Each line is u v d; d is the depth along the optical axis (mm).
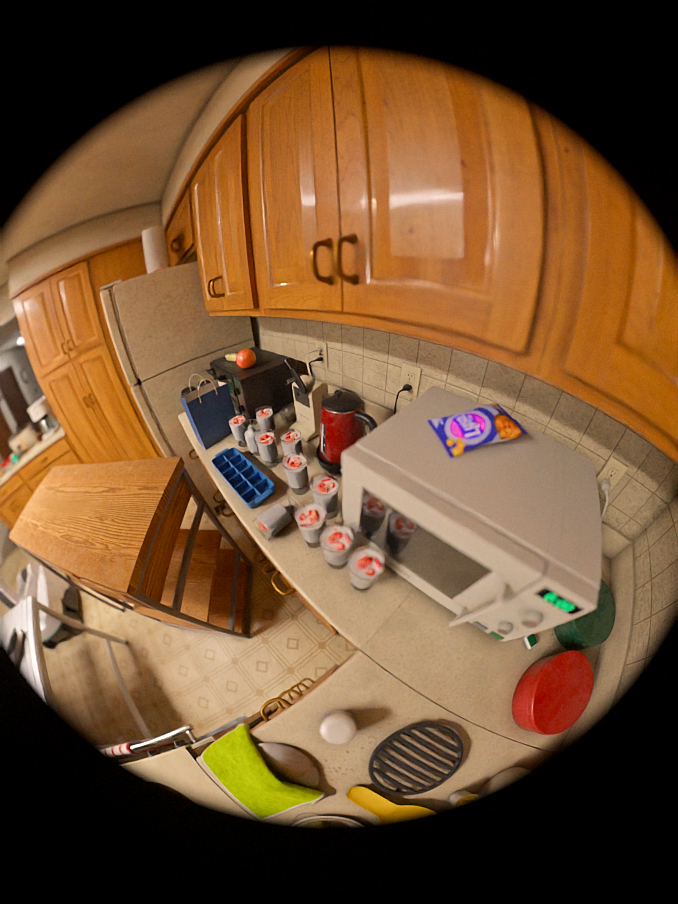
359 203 246
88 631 483
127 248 895
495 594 250
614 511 303
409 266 267
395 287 299
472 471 332
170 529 621
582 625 185
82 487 566
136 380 871
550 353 196
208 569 849
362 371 850
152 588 448
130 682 494
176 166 487
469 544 258
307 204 305
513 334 212
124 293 641
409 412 477
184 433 1192
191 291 878
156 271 701
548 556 194
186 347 1002
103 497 542
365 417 612
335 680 281
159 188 658
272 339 1200
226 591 950
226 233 522
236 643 893
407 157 152
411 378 700
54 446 1060
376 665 301
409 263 264
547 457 337
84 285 781
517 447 368
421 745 140
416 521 322
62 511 459
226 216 477
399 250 259
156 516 525
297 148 220
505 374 475
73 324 847
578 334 146
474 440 361
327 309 419
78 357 979
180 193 570
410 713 206
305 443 857
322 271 375
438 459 360
